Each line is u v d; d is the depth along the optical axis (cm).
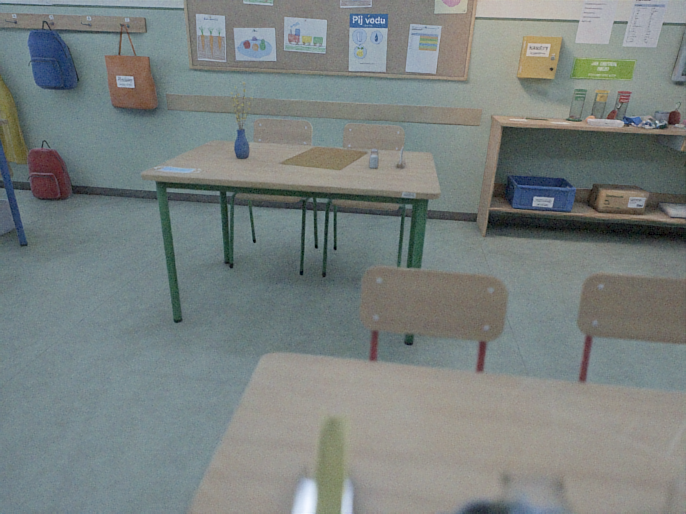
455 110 340.7
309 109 352.7
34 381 181.8
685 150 301.1
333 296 252.3
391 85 339.8
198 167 204.5
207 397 177.0
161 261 285.1
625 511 64.3
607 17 307.3
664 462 72.4
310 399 82.6
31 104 377.6
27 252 290.3
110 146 383.7
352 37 329.4
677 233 356.4
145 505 134.9
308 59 338.6
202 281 263.0
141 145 380.2
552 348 214.5
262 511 62.5
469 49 323.0
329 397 83.3
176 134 373.1
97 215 355.6
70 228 329.4
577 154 343.3
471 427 77.8
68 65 349.3
